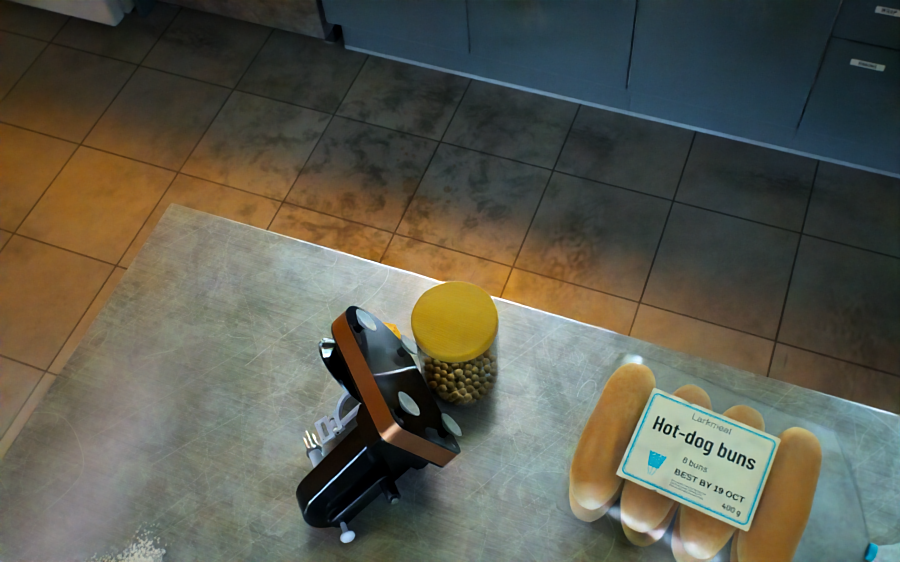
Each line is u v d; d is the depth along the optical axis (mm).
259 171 2468
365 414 965
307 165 2468
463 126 2504
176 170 2489
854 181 2326
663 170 2382
